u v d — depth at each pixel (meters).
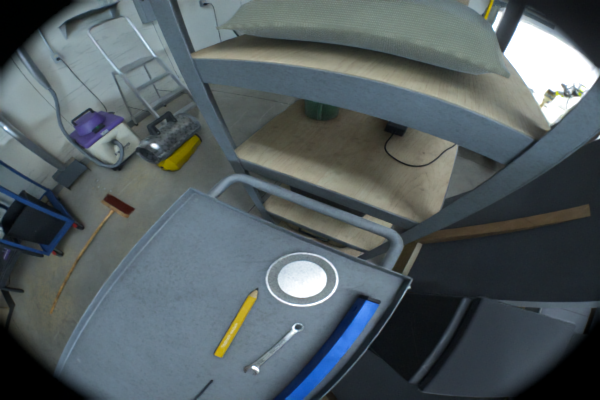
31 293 0.936
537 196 0.408
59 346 0.729
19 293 0.908
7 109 0.694
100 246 1.205
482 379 0.189
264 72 0.214
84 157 1.578
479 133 0.165
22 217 0.812
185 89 1.557
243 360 0.277
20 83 0.669
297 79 0.207
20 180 1.062
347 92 0.198
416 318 0.405
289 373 0.264
